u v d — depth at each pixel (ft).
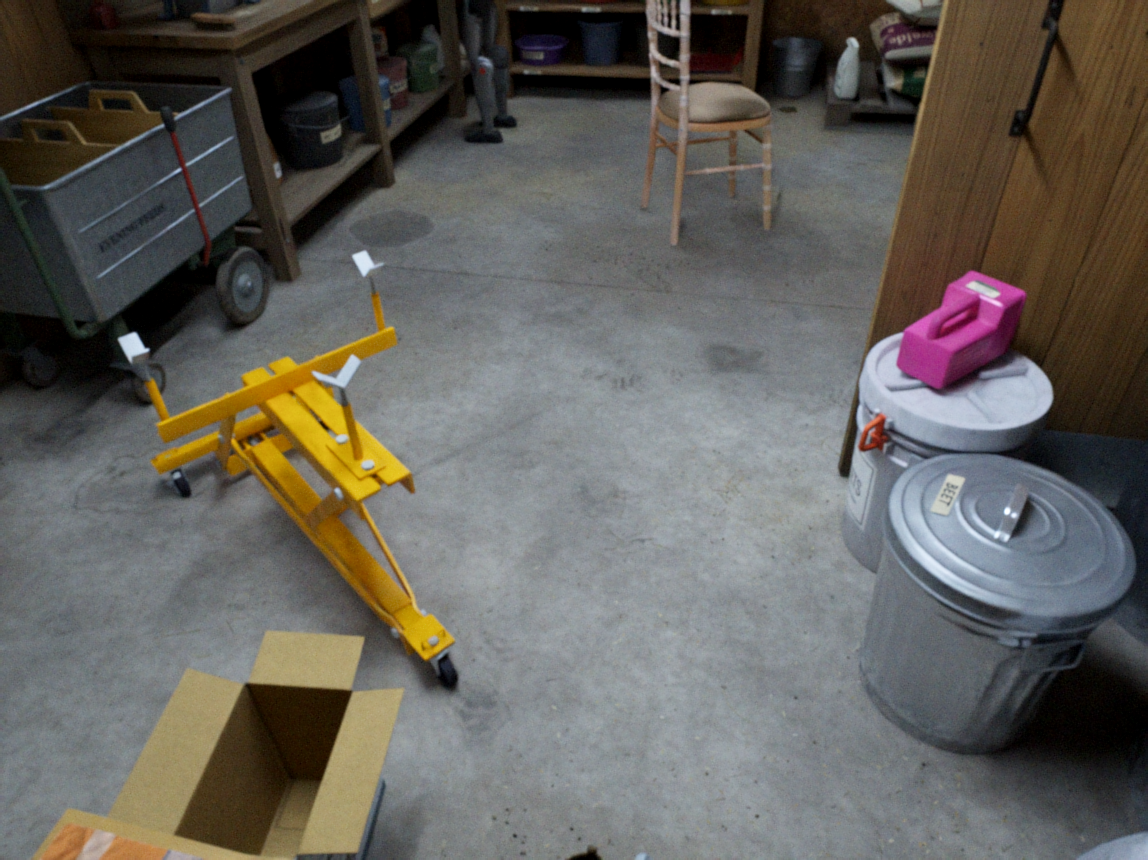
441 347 8.699
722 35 15.578
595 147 13.320
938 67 4.877
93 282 6.951
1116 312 5.504
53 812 4.810
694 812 4.695
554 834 4.621
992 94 4.895
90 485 7.113
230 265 8.682
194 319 9.330
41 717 5.315
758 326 8.829
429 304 9.434
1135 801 4.628
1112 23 4.545
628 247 10.426
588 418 7.646
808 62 14.702
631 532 6.466
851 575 6.048
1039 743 4.961
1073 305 5.544
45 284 6.674
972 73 4.854
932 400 5.252
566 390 8.010
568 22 16.093
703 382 8.043
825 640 5.601
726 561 6.195
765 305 9.175
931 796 4.725
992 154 5.095
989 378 5.421
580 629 5.739
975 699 4.580
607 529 6.500
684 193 11.726
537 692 5.350
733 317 8.993
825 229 10.653
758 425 7.482
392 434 7.548
